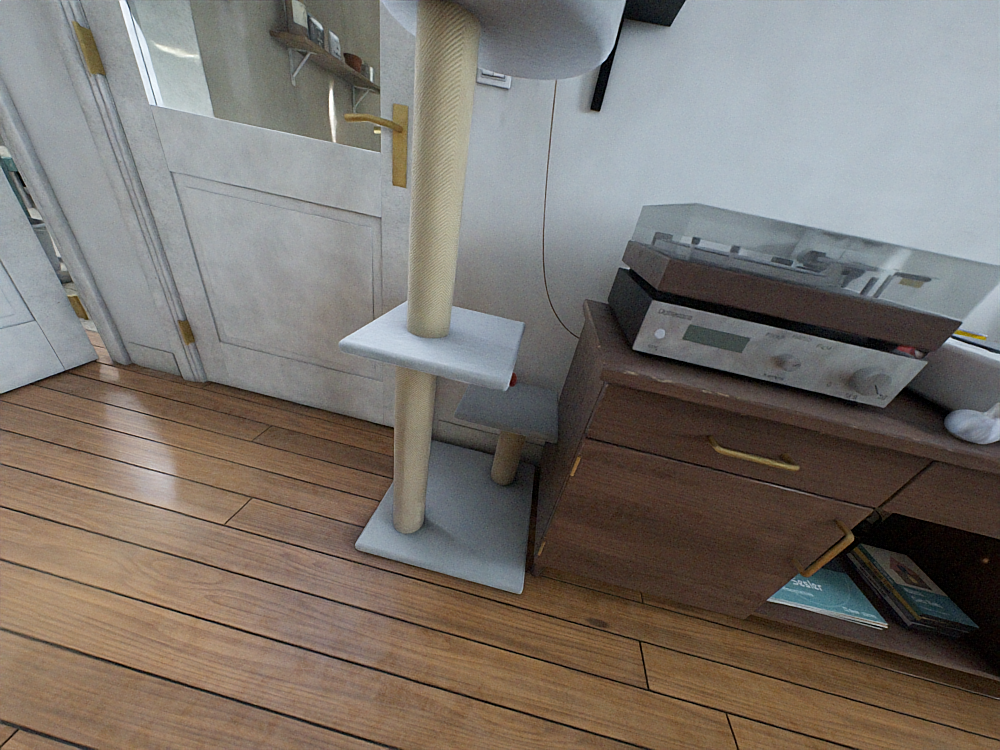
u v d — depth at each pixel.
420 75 0.450
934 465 0.509
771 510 0.603
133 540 0.806
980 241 0.749
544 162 0.810
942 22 0.606
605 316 0.752
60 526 0.803
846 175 0.731
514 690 0.693
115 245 1.123
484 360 0.604
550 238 0.892
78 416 1.099
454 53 0.433
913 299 0.825
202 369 1.342
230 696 0.611
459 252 0.949
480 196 0.870
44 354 1.198
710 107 0.713
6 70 0.908
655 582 0.759
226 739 0.566
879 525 1.066
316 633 0.715
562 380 1.098
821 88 0.672
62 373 1.260
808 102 0.685
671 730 0.684
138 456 1.010
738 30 0.652
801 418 0.486
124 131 0.940
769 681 0.796
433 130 0.473
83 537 0.792
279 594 0.765
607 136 0.766
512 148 0.807
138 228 1.056
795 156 0.730
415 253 0.567
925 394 0.613
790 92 0.682
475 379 0.556
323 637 0.711
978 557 0.839
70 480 0.906
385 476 1.119
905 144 0.692
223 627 0.695
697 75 0.692
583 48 0.454
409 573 0.859
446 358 0.583
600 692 0.717
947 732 0.773
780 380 0.537
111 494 0.897
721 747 0.676
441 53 0.430
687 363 0.577
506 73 0.604
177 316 1.215
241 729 0.579
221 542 0.840
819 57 0.652
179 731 0.564
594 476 0.632
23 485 0.872
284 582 0.788
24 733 0.533
